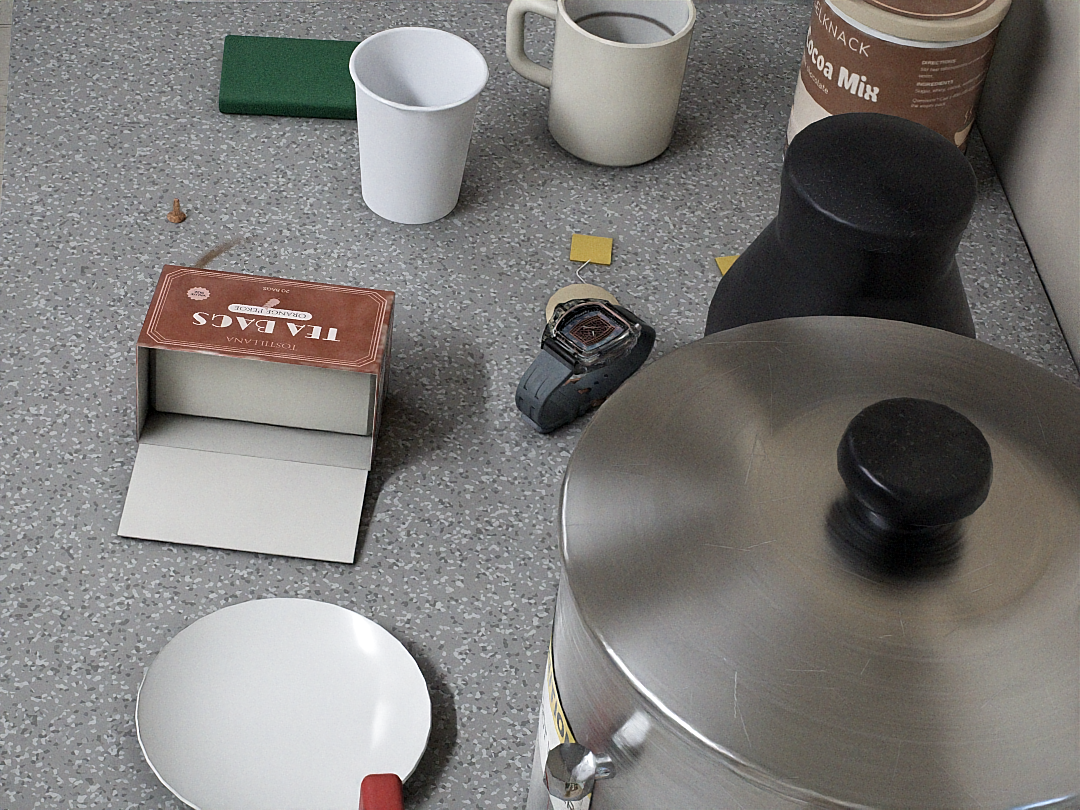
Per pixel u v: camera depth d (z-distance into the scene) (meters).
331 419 1.257
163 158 1.432
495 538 1.234
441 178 1.387
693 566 0.703
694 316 1.373
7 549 1.199
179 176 1.422
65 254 1.362
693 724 0.672
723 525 0.711
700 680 0.680
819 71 1.402
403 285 1.369
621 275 1.393
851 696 0.674
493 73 1.524
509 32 1.466
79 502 1.226
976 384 0.772
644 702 0.681
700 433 0.743
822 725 0.670
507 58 1.480
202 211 1.400
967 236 1.449
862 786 0.661
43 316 1.324
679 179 1.463
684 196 1.452
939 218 1.060
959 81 1.379
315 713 1.136
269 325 1.231
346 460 1.251
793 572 0.697
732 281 1.138
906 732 0.669
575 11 1.456
